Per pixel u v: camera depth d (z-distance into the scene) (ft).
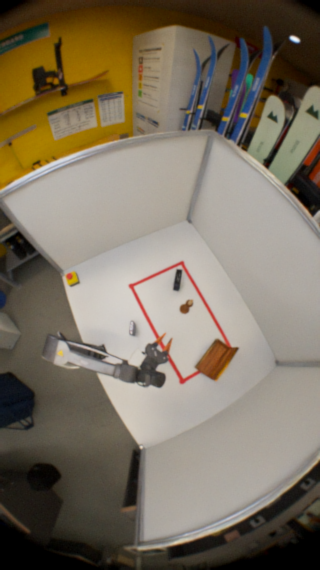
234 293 3.357
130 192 2.535
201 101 2.343
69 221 2.384
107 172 2.018
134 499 1.429
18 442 2.784
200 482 0.896
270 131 1.771
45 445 3.059
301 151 1.536
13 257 5.179
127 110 3.931
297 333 2.138
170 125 3.229
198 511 0.463
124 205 2.718
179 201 3.306
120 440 3.634
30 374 4.174
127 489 1.653
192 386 2.601
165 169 2.433
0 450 2.227
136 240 3.712
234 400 2.485
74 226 2.527
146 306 3.151
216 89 2.559
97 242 3.173
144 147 1.928
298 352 2.181
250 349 2.901
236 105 1.907
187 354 2.838
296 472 0.425
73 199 2.097
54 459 2.837
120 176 2.180
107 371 1.564
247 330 3.055
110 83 2.858
